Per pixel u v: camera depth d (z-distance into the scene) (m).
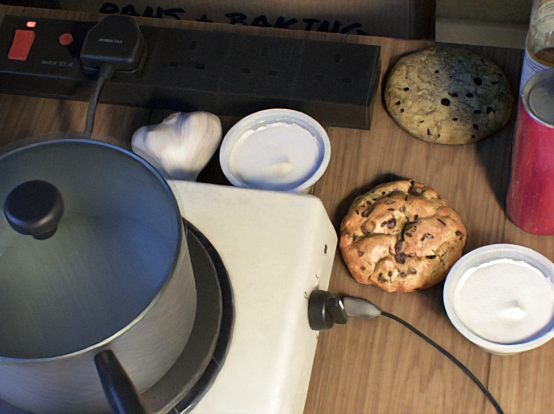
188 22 1.006
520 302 0.784
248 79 0.922
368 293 0.835
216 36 0.952
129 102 0.953
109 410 0.720
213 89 0.920
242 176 0.870
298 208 0.806
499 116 0.901
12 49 0.962
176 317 0.702
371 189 0.872
